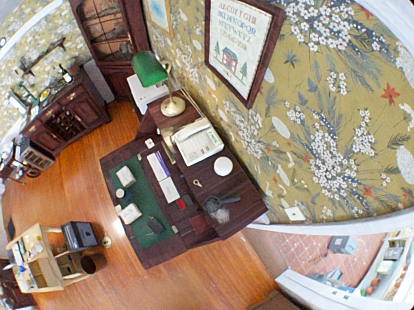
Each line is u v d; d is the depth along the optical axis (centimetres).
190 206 104.4
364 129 20.6
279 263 148.6
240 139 76.7
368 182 22.8
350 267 132.5
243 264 150.9
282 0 20.2
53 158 185.1
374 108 16.6
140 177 110.8
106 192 177.8
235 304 129.5
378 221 19.3
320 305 58.7
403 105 9.7
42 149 160.3
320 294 70.4
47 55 99.8
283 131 46.4
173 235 96.5
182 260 152.2
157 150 119.3
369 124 19.0
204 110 101.3
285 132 45.7
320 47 21.2
